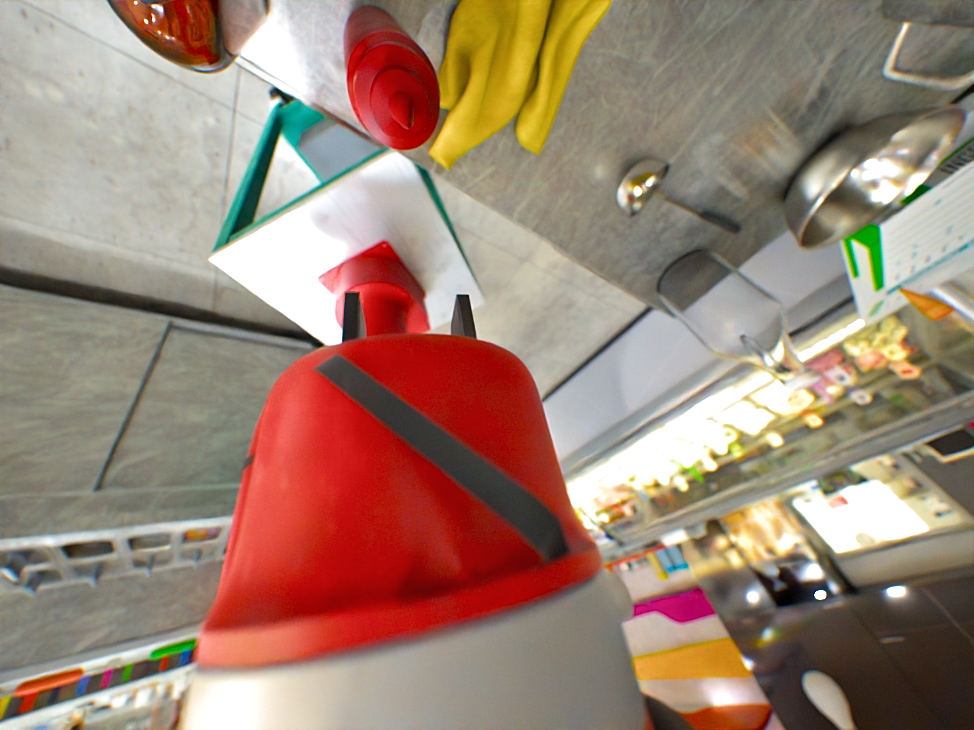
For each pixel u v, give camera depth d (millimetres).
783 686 3165
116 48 776
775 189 541
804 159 509
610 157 415
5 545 706
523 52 278
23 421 832
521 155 382
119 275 1158
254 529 57
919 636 2625
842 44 389
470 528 54
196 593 1089
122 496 841
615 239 525
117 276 1159
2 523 703
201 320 1382
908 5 347
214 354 1250
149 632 985
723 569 3683
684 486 2651
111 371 1005
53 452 827
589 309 2096
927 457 2744
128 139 900
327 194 408
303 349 1498
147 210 1036
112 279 1161
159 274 1193
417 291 527
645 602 4620
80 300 1079
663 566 4522
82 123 853
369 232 461
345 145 794
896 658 2692
